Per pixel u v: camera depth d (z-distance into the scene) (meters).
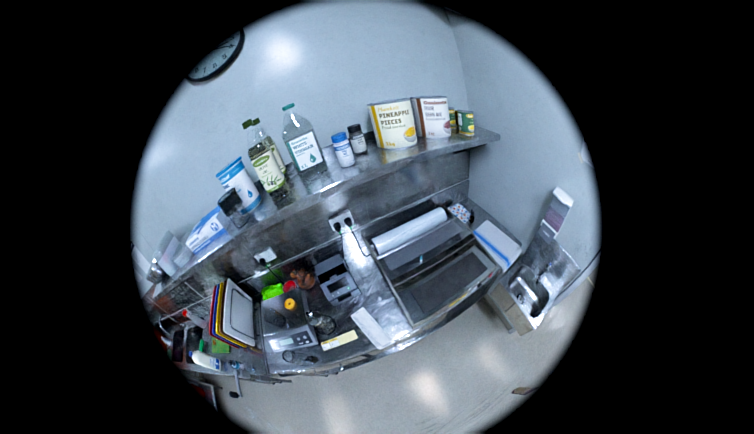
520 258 0.768
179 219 0.519
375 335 0.704
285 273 0.989
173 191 0.433
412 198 1.032
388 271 0.802
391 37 0.409
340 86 0.535
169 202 0.441
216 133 0.434
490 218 0.997
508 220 0.875
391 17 0.319
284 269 0.968
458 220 0.908
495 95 0.514
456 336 1.242
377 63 0.500
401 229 0.948
